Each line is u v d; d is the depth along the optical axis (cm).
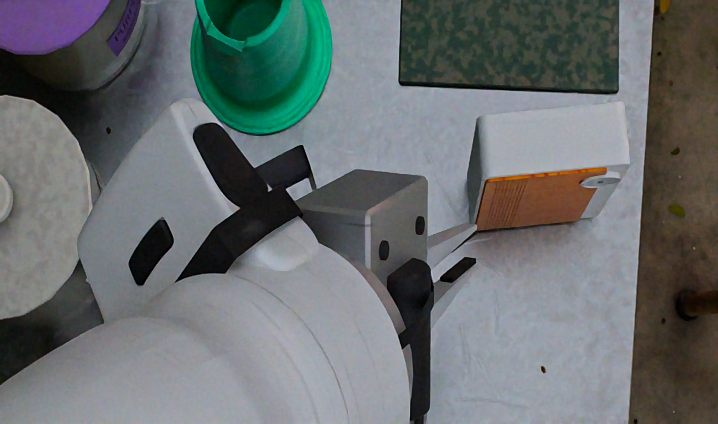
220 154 43.7
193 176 42.7
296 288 40.5
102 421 31.7
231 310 38.6
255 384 36.4
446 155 81.3
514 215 76.8
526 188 70.4
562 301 79.6
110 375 33.1
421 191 50.3
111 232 44.9
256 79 77.0
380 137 81.7
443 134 81.5
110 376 33.1
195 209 42.5
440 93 81.9
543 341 79.3
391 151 81.5
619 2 82.3
